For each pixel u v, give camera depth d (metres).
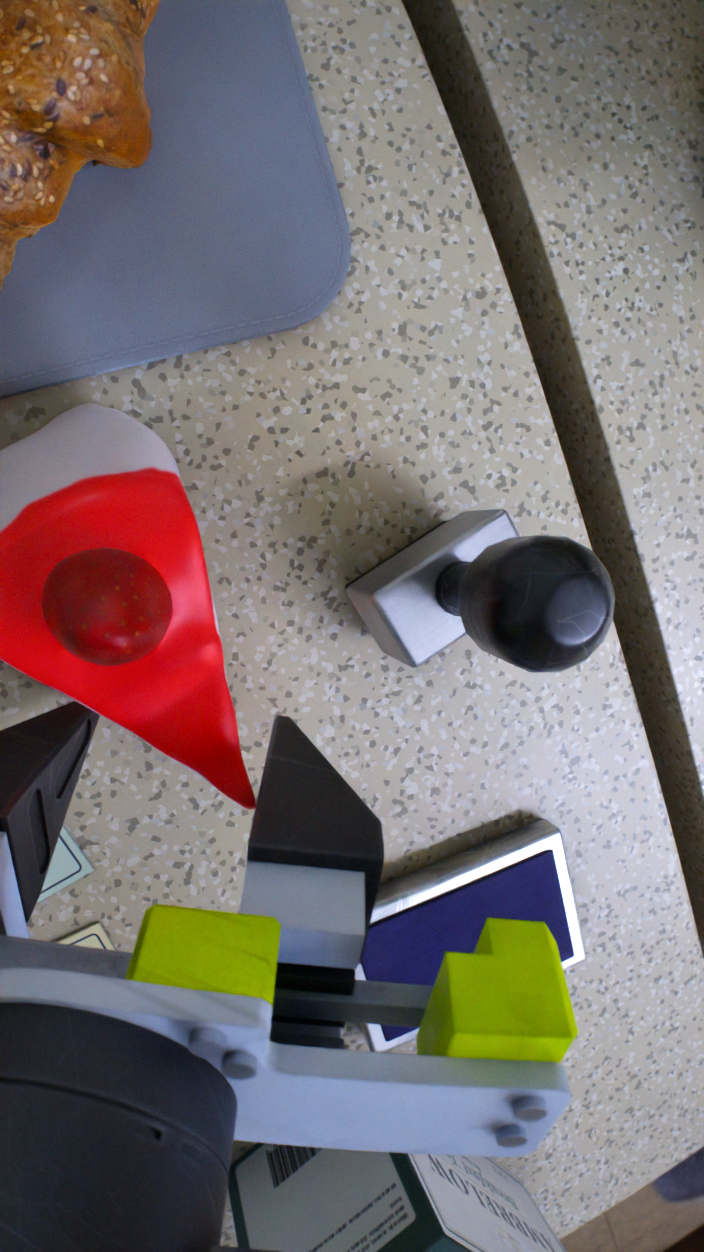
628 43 0.234
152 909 0.116
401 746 0.245
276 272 0.209
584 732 0.264
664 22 0.236
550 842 0.252
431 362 0.230
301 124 0.205
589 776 0.267
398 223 0.221
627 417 0.252
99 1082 0.092
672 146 0.243
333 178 0.210
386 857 0.249
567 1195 0.298
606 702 0.265
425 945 0.243
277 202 0.206
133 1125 0.090
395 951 0.240
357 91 0.212
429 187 0.222
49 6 0.142
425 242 0.224
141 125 0.171
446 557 0.197
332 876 0.133
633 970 0.287
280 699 0.231
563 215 0.236
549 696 0.258
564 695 0.260
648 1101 0.302
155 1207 0.084
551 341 0.255
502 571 0.150
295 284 0.211
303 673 0.232
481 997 0.114
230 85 0.198
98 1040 0.097
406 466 0.232
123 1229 0.079
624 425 0.252
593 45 0.230
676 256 0.249
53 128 0.156
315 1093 0.110
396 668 0.241
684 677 0.273
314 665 0.233
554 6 0.225
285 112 0.203
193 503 0.216
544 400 0.243
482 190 0.252
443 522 0.235
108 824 0.222
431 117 0.219
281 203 0.207
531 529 0.247
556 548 0.149
